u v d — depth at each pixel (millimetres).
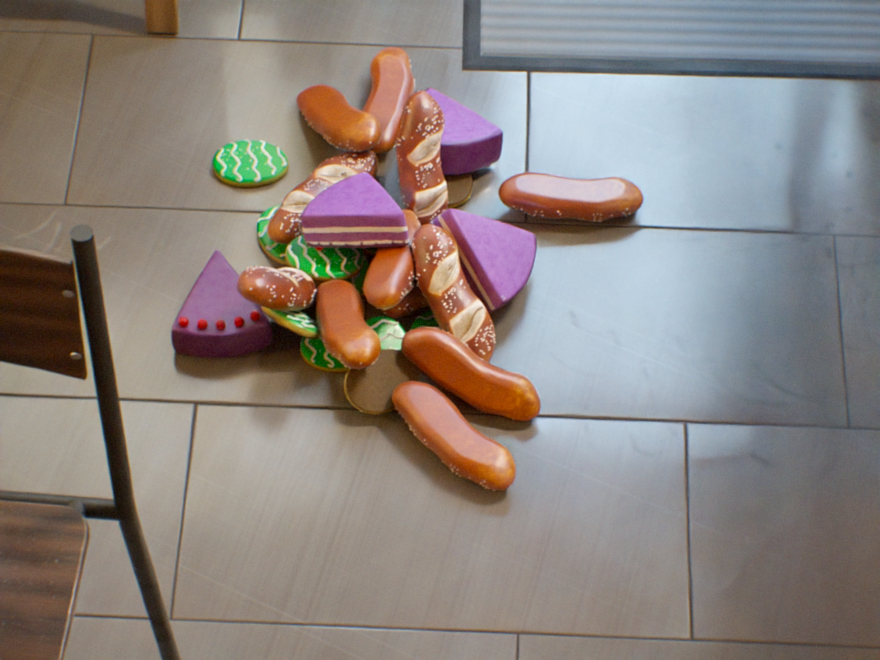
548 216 3055
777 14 3296
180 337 2913
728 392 2927
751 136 3172
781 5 3307
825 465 2867
